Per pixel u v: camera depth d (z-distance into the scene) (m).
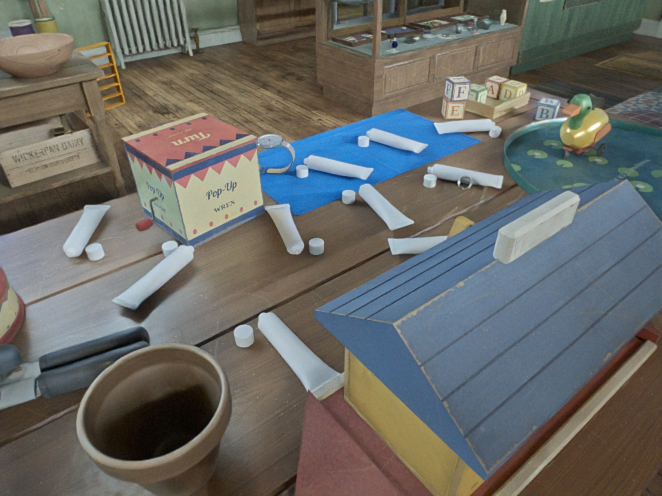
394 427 0.374
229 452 0.431
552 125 1.018
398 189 0.813
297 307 0.583
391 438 0.386
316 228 0.720
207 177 0.645
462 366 0.293
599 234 0.388
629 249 0.393
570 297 0.348
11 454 0.429
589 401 0.426
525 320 0.325
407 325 0.293
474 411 0.283
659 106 1.976
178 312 0.577
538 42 3.737
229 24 4.580
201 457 0.341
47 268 0.646
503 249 0.333
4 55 1.658
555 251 0.363
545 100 1.040
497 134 0.975
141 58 4.224
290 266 0.647
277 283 0.619
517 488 0.364
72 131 2.087
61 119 2.085
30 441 0.439
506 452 0.278
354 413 0.424
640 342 0.487
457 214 0.752
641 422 0.452
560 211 0.352
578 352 0.328
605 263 0.376
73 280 0.625
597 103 0.859
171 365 0.412
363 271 0.637
